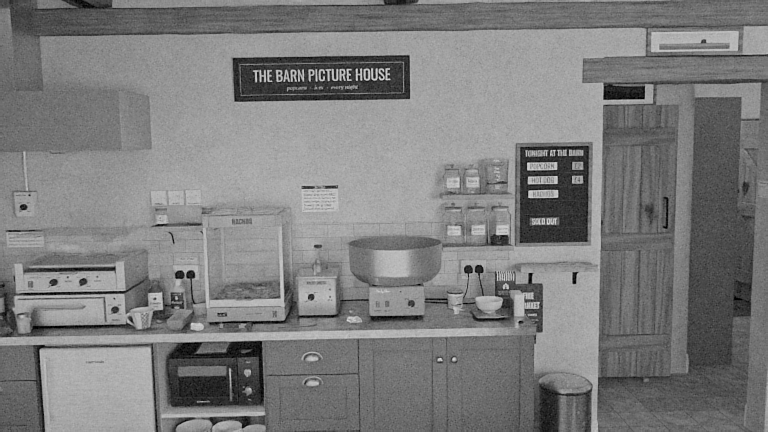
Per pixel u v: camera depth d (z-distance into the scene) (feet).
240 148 12.632
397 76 12.498
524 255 12.931
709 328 17.797
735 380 16.740
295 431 11.159
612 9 12.241
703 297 17.704
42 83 12.420
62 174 12.637
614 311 16.805
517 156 12.651
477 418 11.171
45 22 12.119
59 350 10.961
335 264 12.871
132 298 11.641
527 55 12.523
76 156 12.605
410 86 12.554
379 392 11.099
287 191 12.733
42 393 11.161
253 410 11.261
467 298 12.944
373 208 12.791
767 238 13.164
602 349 16.837
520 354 11.037
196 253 12.809
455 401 11.107
